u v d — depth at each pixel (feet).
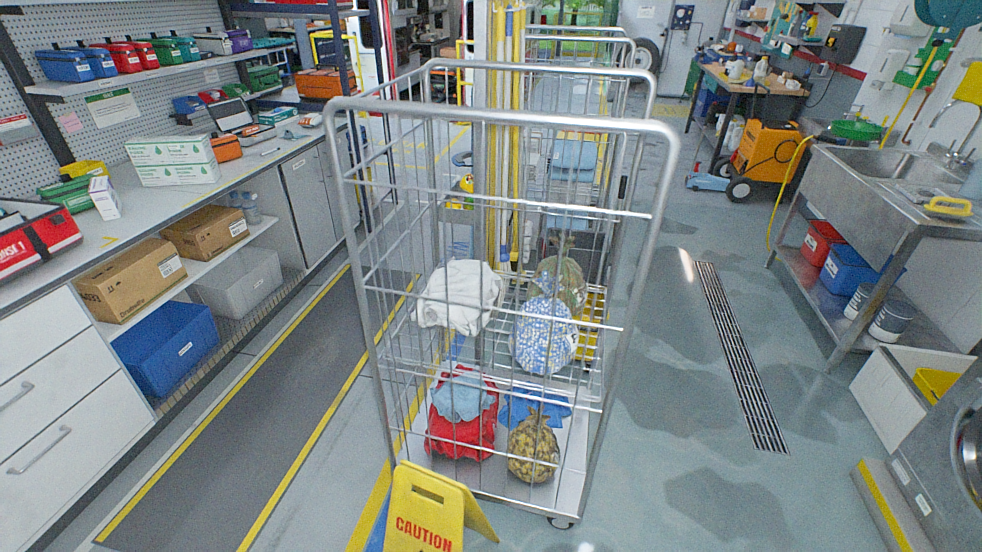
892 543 5.077
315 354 7.651
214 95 8.639
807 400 6.990
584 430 5.823
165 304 7.017
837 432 6.494
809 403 6.940
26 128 5.895
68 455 4.933
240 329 7.465
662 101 24.916
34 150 6.118
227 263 8.340
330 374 7.269
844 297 8.242
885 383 6.431
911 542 4.848
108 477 5.630
